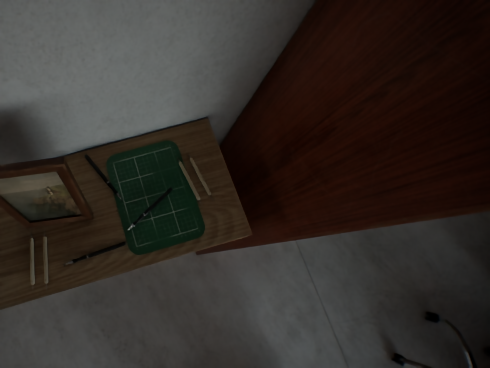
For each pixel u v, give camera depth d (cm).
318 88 39.1
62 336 146.0
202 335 146.0
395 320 147.7
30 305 149.6
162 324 147.3
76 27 29.7
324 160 41.7
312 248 156.8
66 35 30.3
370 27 29.9
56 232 53.6
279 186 55.4
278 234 60.9
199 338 145.7
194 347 144.7
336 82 35.9
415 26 25.9
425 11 24.9
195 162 57.0
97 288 151.7
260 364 142.7
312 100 40.8
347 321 147.6
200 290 151.4
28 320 147.8
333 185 41.3
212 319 147.9
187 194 55.1
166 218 53.9
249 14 35.0
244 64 45.1
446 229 159.3
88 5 27.7
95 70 36.7
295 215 52.8
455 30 23.3
